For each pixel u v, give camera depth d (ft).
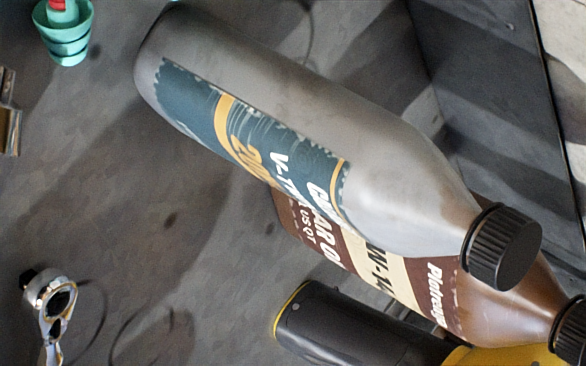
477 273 2.883
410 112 4.023
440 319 3.547
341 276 4.119
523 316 3.388
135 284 3.466
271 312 3.938
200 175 3.472
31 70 2.940
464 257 2.890
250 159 3.039
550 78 3.665
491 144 4.090
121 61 3.117
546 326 3.390
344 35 3.655
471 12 3.611
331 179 2.890
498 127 3.985
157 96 3.116
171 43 3.092
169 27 3.107
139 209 3.362
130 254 3.406
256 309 3.880
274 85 2.982
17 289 3.178
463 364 3.769
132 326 3.525
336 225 3.570
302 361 4.158
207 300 3.703
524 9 3.445
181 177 3.424
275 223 3.778
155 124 3.280
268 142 2.959
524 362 3.734
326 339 3.896
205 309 3.713
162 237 3.466
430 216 2.877
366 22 3.699
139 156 3.286
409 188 2.869
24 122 2.986
